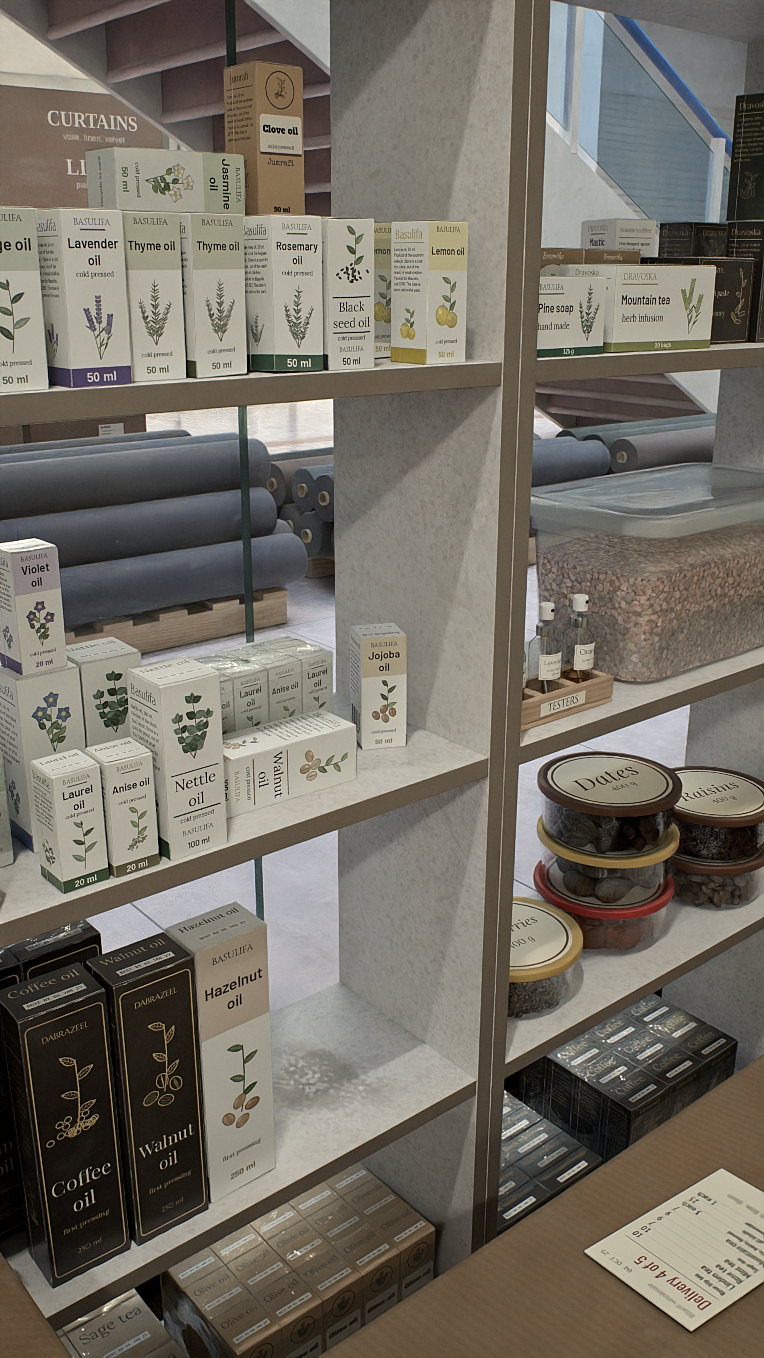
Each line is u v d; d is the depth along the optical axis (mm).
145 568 3442
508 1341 785
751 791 1438
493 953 1078
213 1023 913
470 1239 1179
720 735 1534
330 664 1002
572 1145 1364
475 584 973
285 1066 1132
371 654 991
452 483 969
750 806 1398
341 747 942
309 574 4369
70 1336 1064
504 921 1076
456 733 1032
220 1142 950
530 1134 1382
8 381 667
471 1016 1100
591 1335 783
